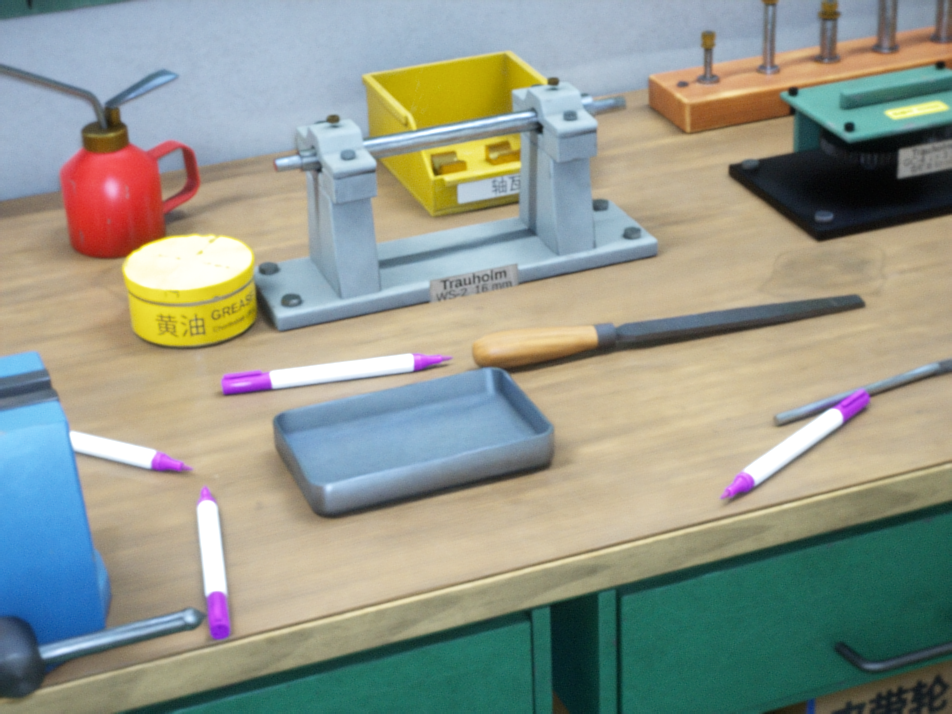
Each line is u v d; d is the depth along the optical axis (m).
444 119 1.765
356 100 1.774
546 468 1.267
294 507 1.237
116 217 1.558
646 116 1.802
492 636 1.216
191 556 1.193
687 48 1.873
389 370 1.382
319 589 1.157
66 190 1.563
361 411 1.313
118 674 1.100
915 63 1.814
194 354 1.424
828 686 1.342
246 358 1.416
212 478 1.272
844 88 1.637
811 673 1.326
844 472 1.249
